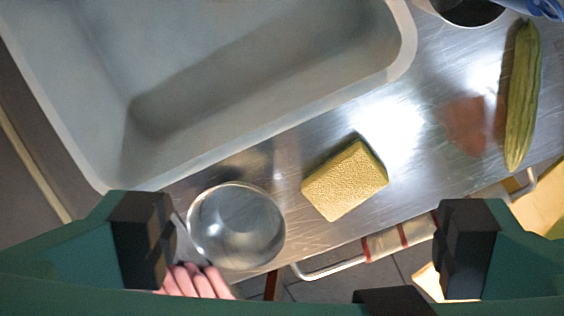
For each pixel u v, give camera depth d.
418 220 0.648
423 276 0.697
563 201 0.635
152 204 0.099
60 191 0.628
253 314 0.055
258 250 0.613
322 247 0.635
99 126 0.477
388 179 0.557
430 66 0.533
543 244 0.081
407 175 0.587
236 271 0.660
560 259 0.075
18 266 0.073
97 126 0.474
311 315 0.055
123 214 0.094
